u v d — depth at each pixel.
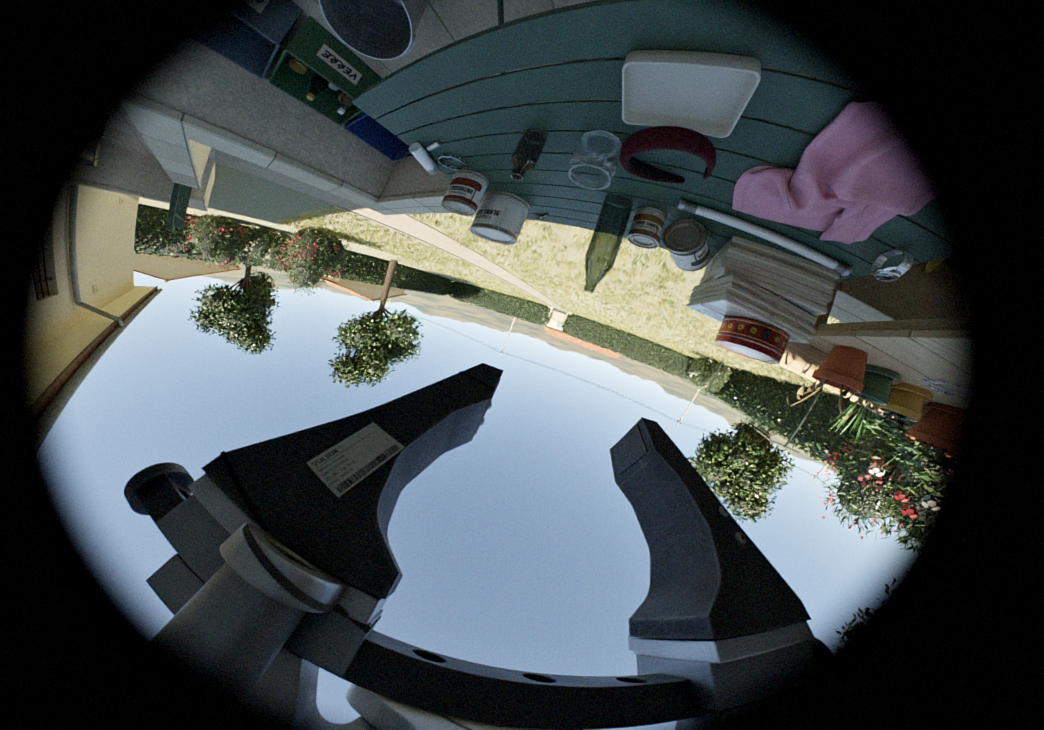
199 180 0.706
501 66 0.157
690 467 0.058
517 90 0.198
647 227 0.427
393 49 0.289
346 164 0.872
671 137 0.167
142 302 1.844
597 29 0.083
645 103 0.158
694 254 0.397
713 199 0.282
